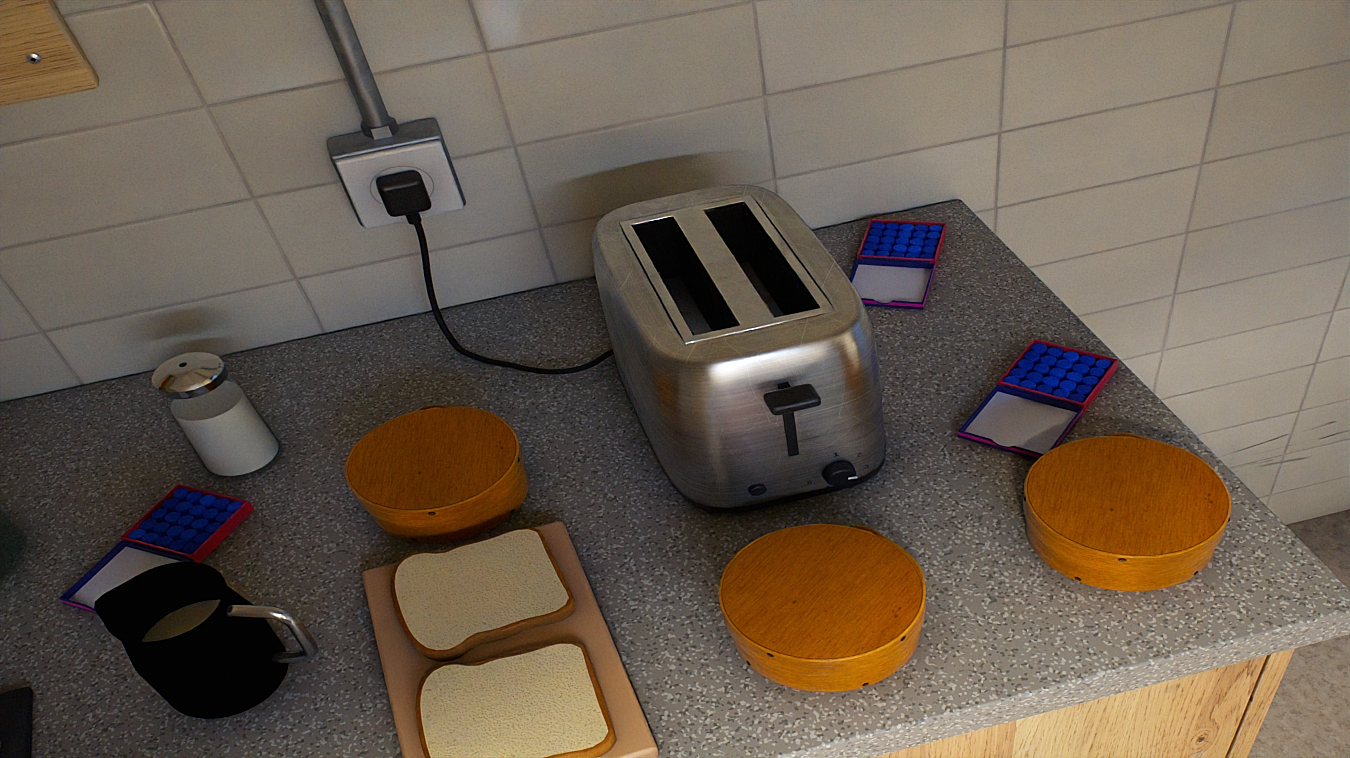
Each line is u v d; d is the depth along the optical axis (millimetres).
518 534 975
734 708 863
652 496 1029
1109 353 1107
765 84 1169
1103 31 1215
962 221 1289
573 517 1020
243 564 1018
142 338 1211
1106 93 1271
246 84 1047
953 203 1316
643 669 896
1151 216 1416
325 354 1227
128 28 989
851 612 855
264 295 1208
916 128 1247
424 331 1239
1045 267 1437
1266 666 1001
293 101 1068
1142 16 1212
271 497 1076
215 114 1060
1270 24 1256
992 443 1028
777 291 1028
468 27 1056
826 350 893
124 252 1137
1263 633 865
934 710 845
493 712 849
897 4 1138
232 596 870
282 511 1061
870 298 1202
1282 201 1450
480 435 1036
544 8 1061
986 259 1234
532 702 852
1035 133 1288
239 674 873
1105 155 1332
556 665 874
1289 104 1341
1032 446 1025
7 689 943
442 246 1216
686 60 1129
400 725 863
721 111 1177
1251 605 884
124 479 1115
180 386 1017
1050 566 929
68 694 933
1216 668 980
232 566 1018
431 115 1109
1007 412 1060
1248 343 1633
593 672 867
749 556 903
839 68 1174
